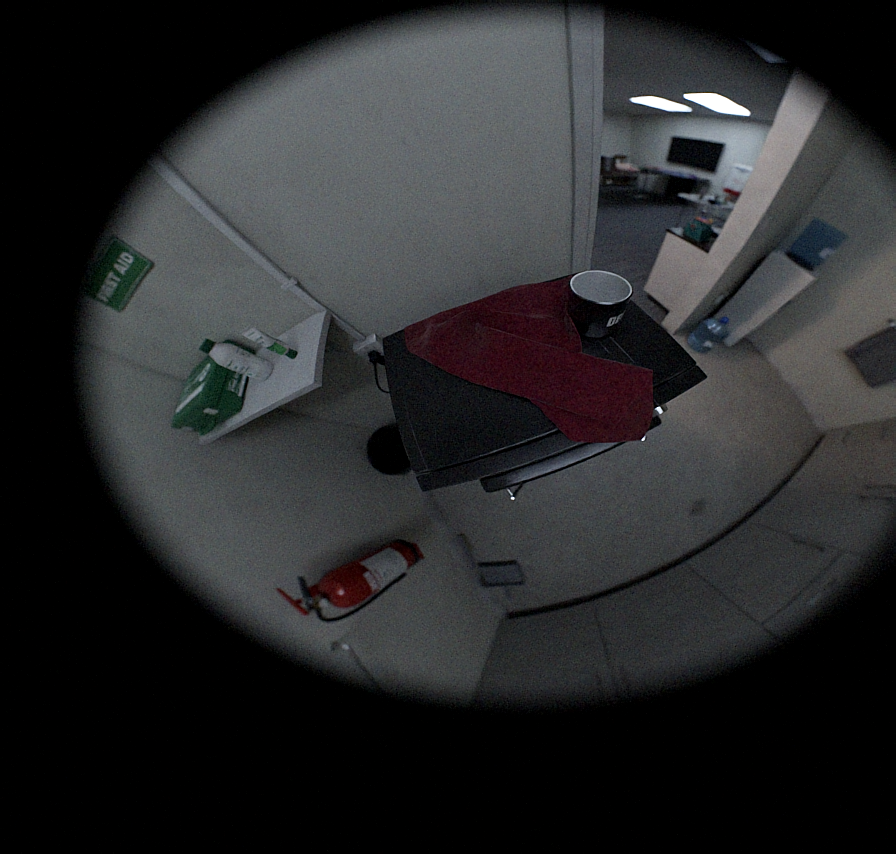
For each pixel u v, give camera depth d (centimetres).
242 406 22.9
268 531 21.2
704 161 231.0
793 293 71.6
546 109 14.4
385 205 22.8
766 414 107.1
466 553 79.3
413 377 31.8
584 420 25.6
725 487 87.3
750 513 71.4
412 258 34.3
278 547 19.8
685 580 44.3
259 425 40.5
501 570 75.5
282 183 11.6
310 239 21.2
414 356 34.0
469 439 26.0
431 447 25.7
